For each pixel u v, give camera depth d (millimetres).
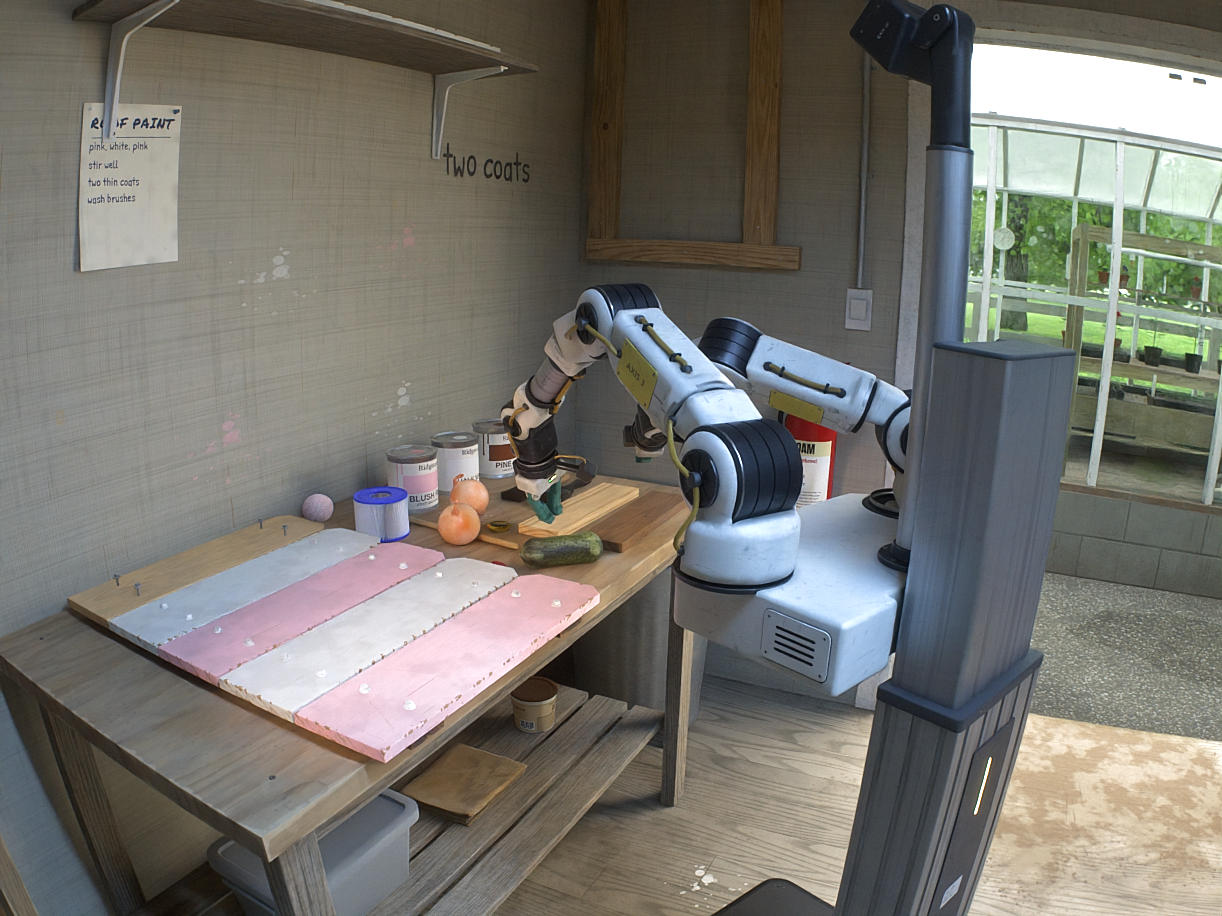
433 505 1742
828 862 1854
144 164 1161
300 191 1516
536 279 2384
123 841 1272
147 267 1222
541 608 1220
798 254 2277
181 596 1167
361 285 1739
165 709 923
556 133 2336
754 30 2149
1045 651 2921
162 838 1365
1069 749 2279
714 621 906
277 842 747
